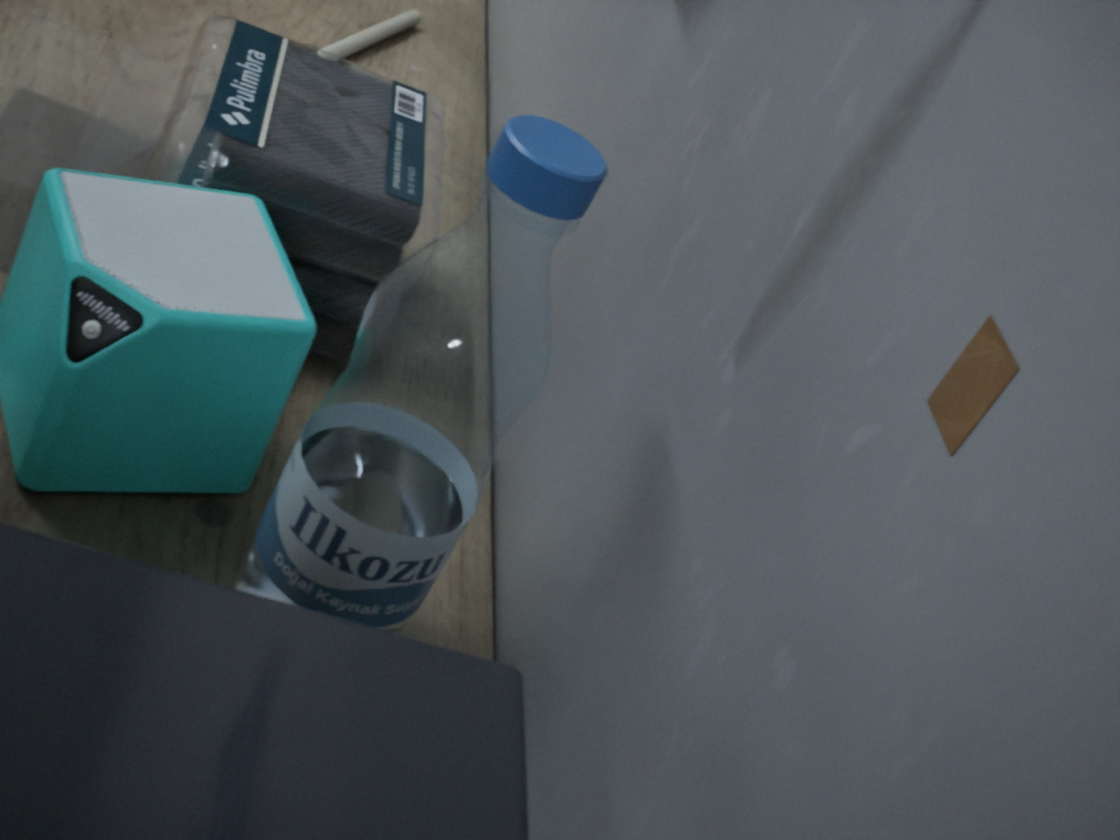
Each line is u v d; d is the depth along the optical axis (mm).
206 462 527
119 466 510
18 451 502
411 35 977
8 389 520
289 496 467
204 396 506
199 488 535
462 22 1037
